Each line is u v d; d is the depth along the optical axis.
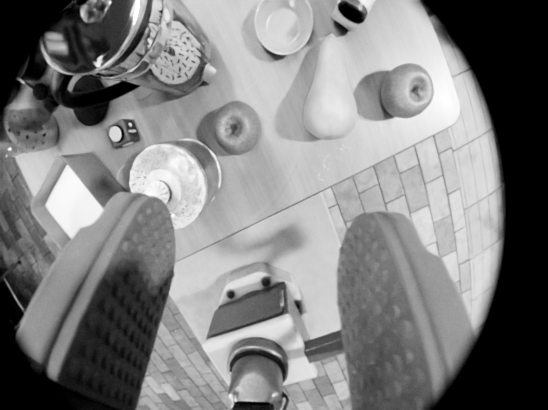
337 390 1.485
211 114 0.330
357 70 0.290
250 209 0.367
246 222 0.374
